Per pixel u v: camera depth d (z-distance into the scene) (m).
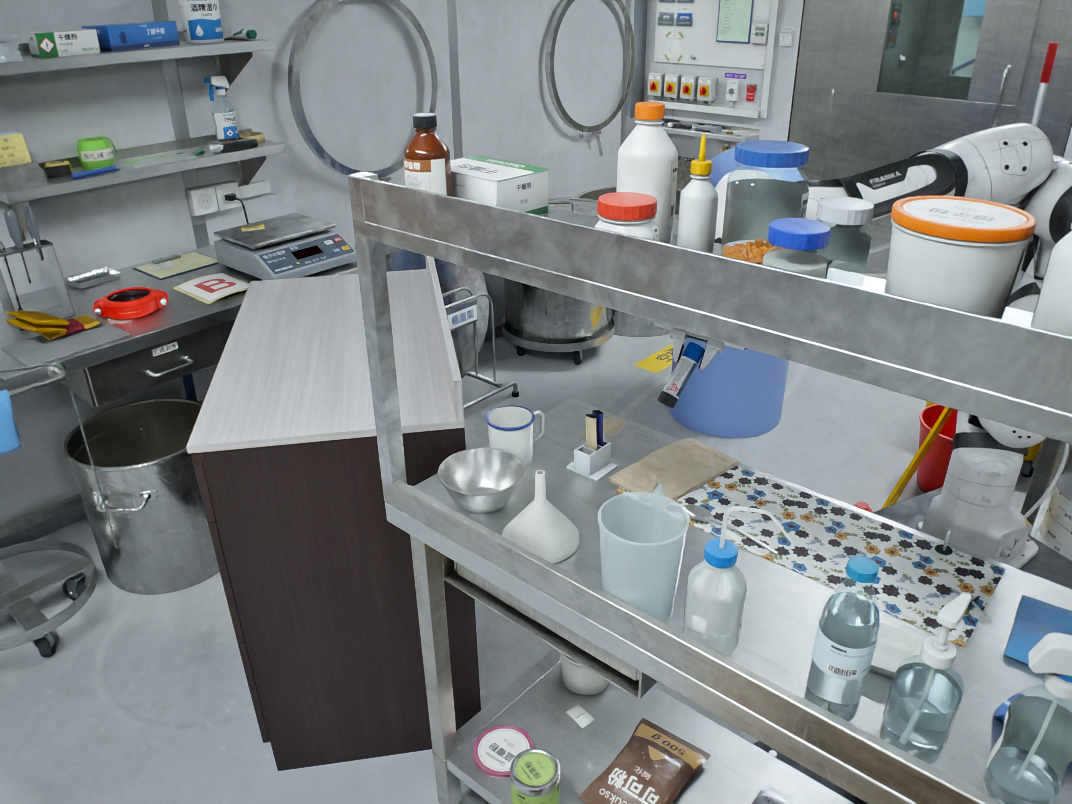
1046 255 1.189
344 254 2.524
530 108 3.752
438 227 1.026
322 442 1.477
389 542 1.604
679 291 0.819
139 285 2.411
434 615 1.459
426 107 3.295
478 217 0.972
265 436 1.460
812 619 1.104
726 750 1.648
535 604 1.179
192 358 2.232
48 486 2.594
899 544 1.246
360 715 1.804
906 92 5.423
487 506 1.303
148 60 2.200
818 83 4.663
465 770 1.612
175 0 2.435
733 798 1.549
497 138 3.651
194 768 1.844
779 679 1.009
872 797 0.885
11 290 2.338
